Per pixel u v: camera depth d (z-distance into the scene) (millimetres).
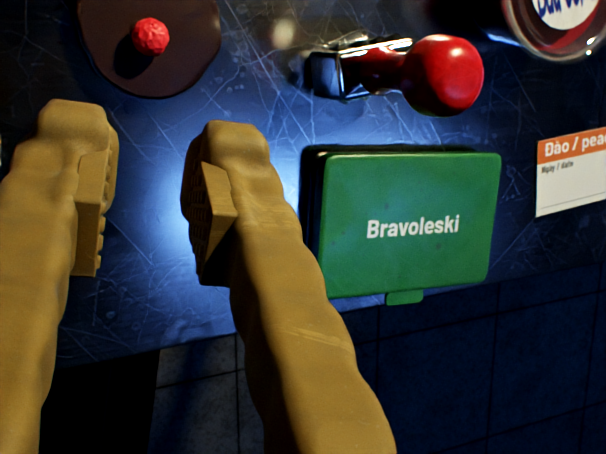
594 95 425
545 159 420
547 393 1686
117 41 293
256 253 135
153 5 295
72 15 291
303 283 130
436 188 374
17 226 126
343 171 347
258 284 128
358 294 370
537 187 423
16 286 111
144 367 1055
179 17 301
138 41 287
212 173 160
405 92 279
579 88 419
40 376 102
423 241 379
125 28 293
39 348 102
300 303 123
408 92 278
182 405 1273
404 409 1503
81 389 928
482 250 398
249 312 128
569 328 1662
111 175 168
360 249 363
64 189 138
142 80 301
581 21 355
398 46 321
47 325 106
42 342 103
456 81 269
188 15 302
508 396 1631
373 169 354
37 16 286
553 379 1682
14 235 123
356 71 315
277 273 130
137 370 1052
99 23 288
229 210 145
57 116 154
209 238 146
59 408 922
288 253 137
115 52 294
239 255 137
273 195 160
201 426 1300
